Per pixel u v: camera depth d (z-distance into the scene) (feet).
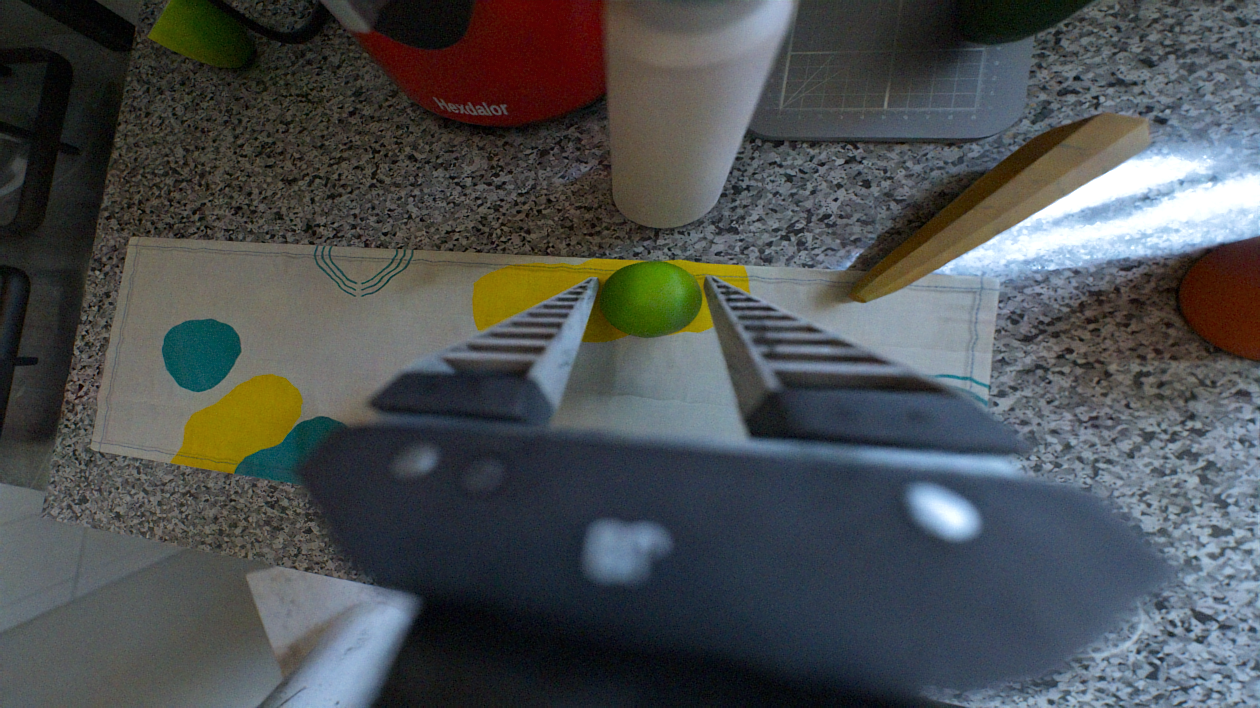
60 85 0.717
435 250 0.514
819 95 0.438
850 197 0.437
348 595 1.186
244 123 0.575
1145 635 0.373
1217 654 0.364
